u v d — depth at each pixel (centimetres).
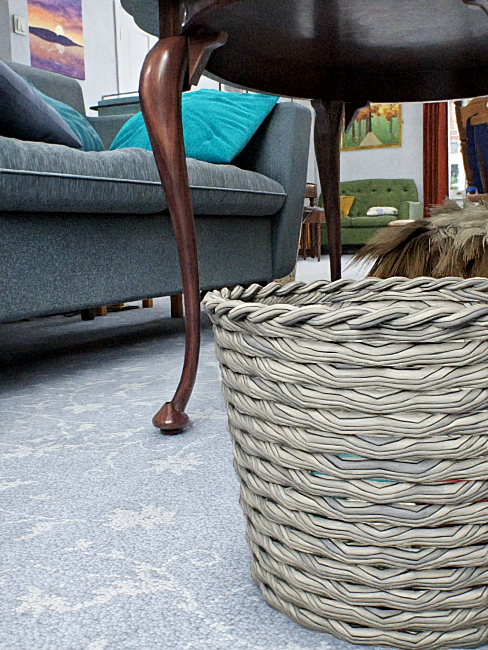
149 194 159.4
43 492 88.0
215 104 209.3
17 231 133.0
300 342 50.3
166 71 104.2
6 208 126.9
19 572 67.2
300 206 234.1
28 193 128.0
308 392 50.8
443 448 49.1
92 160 142.5
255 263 218.8
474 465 49.8
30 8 510.6
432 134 901.5
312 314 49.2
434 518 50.4
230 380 57.7
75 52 552.6
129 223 162.8
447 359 47.8
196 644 54.6
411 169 933.5
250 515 59.4
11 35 401.0
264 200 209.8
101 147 208.8
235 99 215.4
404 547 55.0
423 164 911.6
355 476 50.9
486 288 71.8
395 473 50.0
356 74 163.0
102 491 87.8
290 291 73.9
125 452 103.3
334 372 49.4
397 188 923.5
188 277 110.1
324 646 53.9
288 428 53.0
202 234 191.0
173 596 61.9
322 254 952.3
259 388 53.8
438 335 47.5
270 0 110.9
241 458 58.8
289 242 231.8
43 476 93.9
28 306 136.0
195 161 180.9
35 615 59.5
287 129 222.5
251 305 52.5
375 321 47.3
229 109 209.0
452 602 52.2
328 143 164.2
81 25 557.9
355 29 128.1
